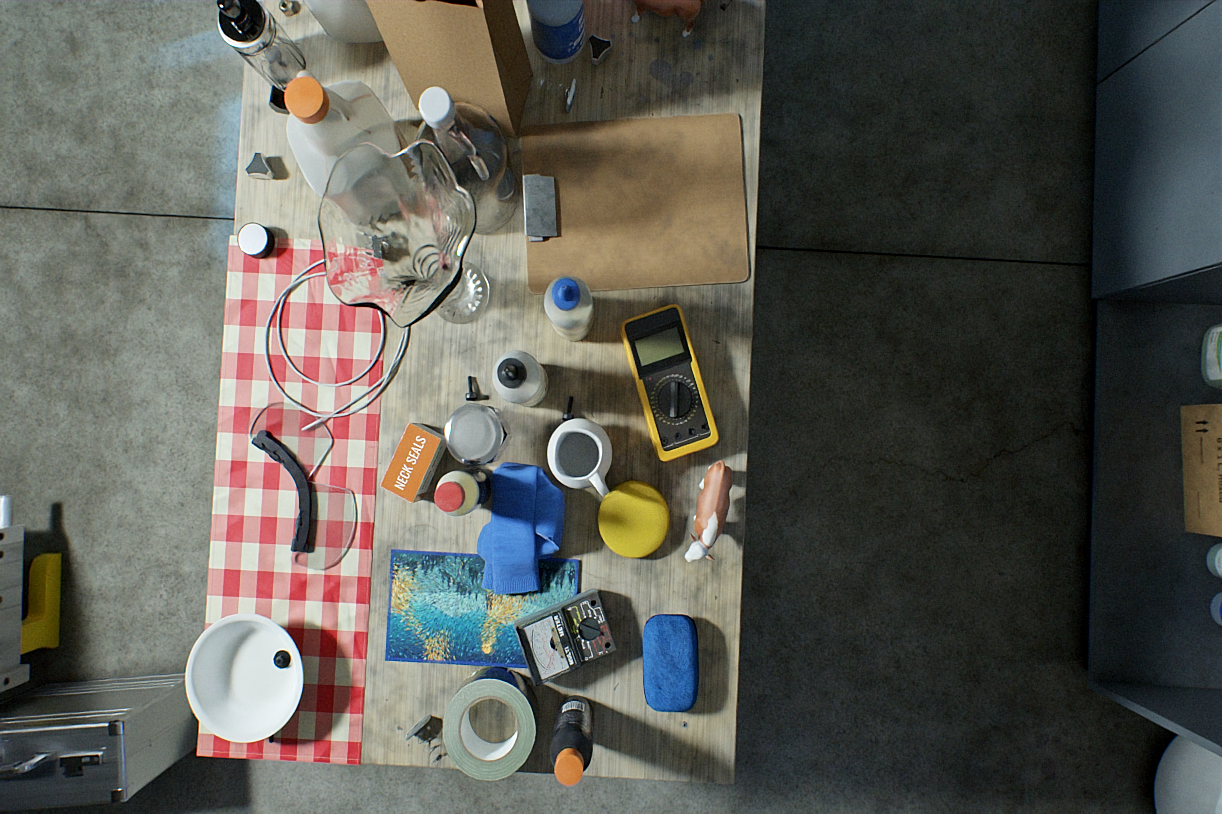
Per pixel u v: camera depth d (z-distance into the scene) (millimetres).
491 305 993
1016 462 1882
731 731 974
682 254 991
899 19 1919
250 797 1859
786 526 1878
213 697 950
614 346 991
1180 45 1547
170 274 1902
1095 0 1920
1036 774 1857
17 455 1888
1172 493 1770
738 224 992
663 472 985
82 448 1888
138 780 1565
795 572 1875
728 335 991
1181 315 1783
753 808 1856
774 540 1877
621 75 1002
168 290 1900
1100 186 1784
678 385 946
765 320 1895
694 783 1858
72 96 1917
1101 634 1759
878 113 1912
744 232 992
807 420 1887
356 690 976
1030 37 1917
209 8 1924
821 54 1917
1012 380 1889
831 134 1910
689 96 1001
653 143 996
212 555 982
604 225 992
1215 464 1675
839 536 1877
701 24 1004
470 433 904
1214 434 1677
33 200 1909
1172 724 1508
